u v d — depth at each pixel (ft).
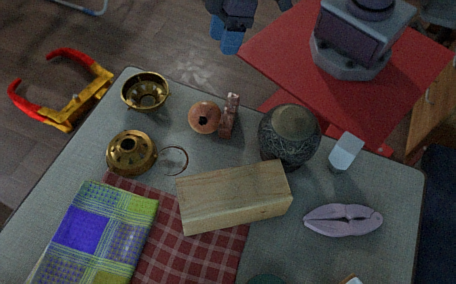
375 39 3.114
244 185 2.219
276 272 2.247
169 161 2.607
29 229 2.306
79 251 2.219
